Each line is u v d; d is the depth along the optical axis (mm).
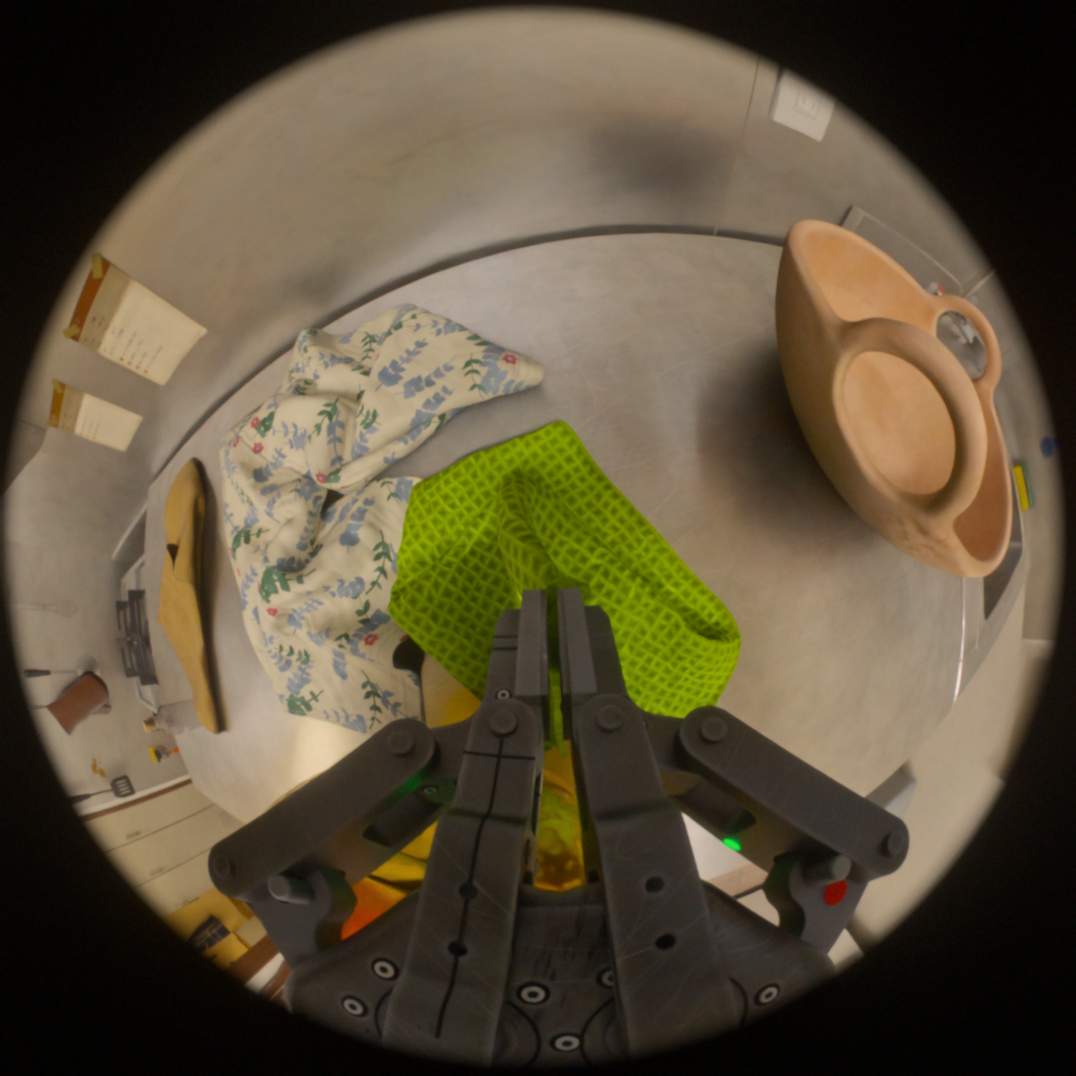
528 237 214
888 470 138
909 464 132
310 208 112
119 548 375
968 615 103
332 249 163
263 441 190
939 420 102
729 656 148
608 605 157
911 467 132
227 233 85
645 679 160
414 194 140
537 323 200
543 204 176
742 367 176
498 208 175
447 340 178
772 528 162
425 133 84
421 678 182
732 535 166
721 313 182
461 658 158
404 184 127
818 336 81
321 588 171
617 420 184
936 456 111
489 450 174
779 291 102
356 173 100
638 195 164
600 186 157
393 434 179
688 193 153
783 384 170
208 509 238
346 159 83
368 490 195
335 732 186
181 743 226
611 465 181
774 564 160
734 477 170
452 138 95
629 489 178
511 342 201
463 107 67
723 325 181
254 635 182
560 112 80
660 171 133
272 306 188
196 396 228
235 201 62
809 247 92
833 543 153
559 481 178
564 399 190
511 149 114
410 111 60
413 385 176
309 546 185
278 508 169
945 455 102
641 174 139
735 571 164
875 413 143
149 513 287
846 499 128
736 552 165
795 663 149
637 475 178
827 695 141
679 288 189
